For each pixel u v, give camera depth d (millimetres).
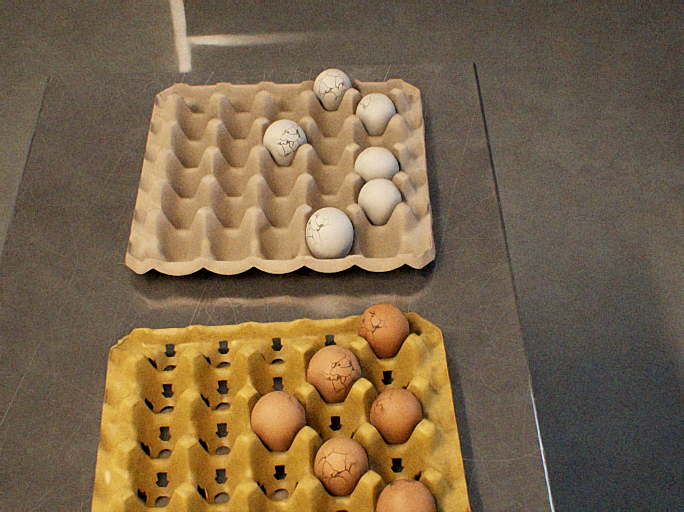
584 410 2145
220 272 1170
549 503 990
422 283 1178
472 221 1242
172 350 1122
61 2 3171
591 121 2751
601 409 2146
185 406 1017
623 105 2792
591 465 2059
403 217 1182
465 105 1386
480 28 3038
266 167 1262
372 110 1296
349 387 1031
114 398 1054
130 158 1329
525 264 2418
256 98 1327
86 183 1300
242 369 1058
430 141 1339
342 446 962
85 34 3058
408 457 1003
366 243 1200
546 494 997
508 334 1127
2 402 1081
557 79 2872
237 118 1342
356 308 1156
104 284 1187
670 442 2090
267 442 997
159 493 1002
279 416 987
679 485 2025
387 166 1224
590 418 2132
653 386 2182
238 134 1346
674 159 2646
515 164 2646
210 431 1035
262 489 1007
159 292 1177
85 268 1204
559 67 2907
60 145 1349
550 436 2105
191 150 1310
